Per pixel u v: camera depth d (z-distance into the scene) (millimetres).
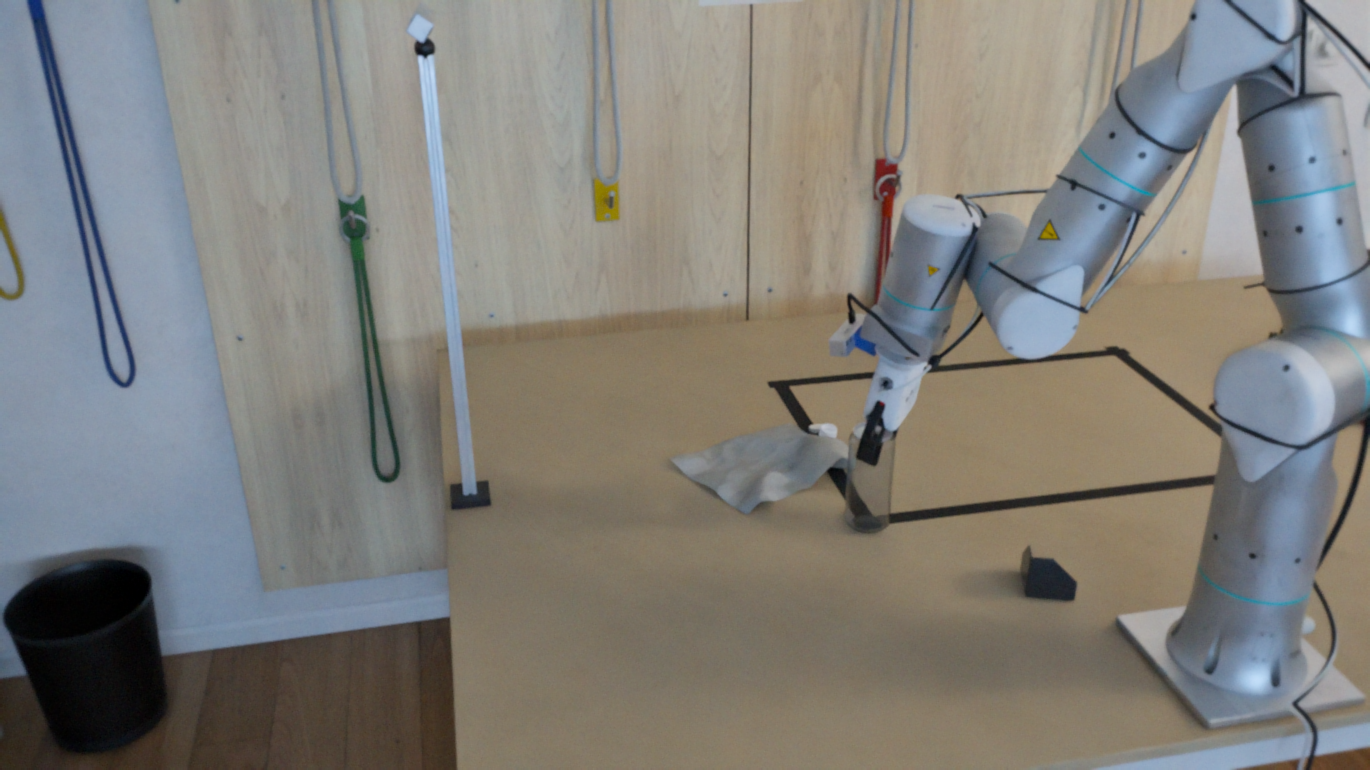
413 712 2504
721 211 2505
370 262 2392
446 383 2220
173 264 2337
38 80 2150
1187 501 1818
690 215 2494
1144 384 2183
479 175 2365
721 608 1590
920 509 1806
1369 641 1513
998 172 2603
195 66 2171
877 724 1386
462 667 1487
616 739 1369
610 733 1378
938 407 2110
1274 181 1295
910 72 2411
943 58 2466
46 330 2339
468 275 2446
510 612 1587
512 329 2517
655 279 2538
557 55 2299
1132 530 1748
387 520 2644
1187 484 1863
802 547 1718
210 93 2195
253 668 2638
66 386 2393
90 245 2289
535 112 2336
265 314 2391
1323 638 1519
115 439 2461
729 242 2538
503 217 2411
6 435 2409
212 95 2198
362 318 2408
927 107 2504
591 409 2118
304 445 2527
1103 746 1350
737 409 2111
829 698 1428
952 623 1555
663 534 1752
